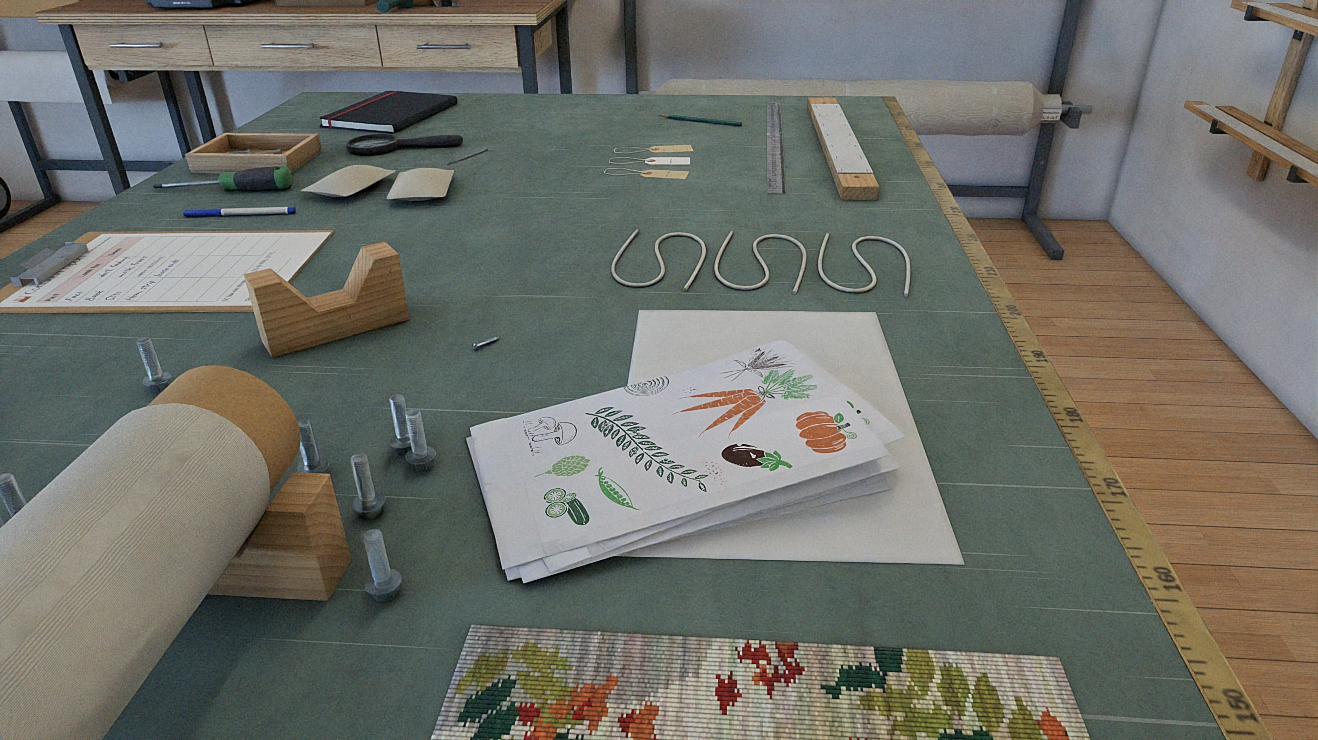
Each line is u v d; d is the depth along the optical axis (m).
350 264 1.055
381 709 0.508
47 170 3.870
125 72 3.319
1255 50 2.593
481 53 2.772
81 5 2.895
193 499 0.477
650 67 3.434
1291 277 2.392
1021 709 0.499
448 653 0.543
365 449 0.729
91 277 1.023
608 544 0.608
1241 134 2.387
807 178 1.306
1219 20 2.794
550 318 0.927
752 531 0.635
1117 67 3.293
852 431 0.676
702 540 0.627
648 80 3.459
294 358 0.861
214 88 3.621
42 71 3.308
